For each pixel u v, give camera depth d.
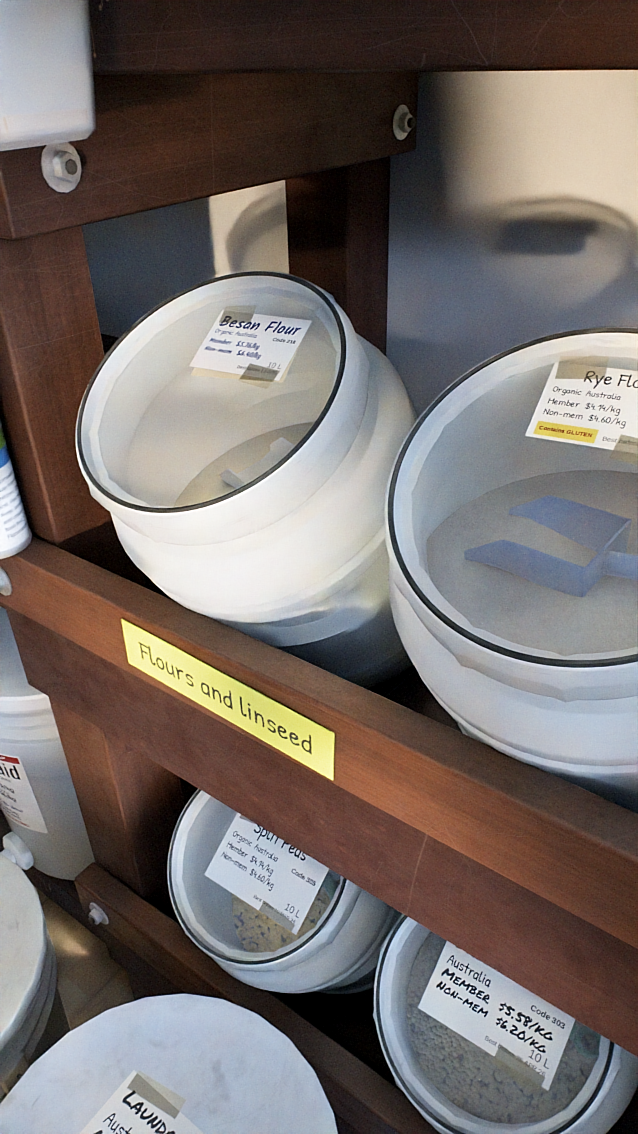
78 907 1.173
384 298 0.999
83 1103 0.679
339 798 0.582
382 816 0.560
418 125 0.905
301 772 0.597
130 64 0.431
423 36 0.335
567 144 0.823
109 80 0.563
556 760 0.442
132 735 0.741
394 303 1.029
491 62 0.324
